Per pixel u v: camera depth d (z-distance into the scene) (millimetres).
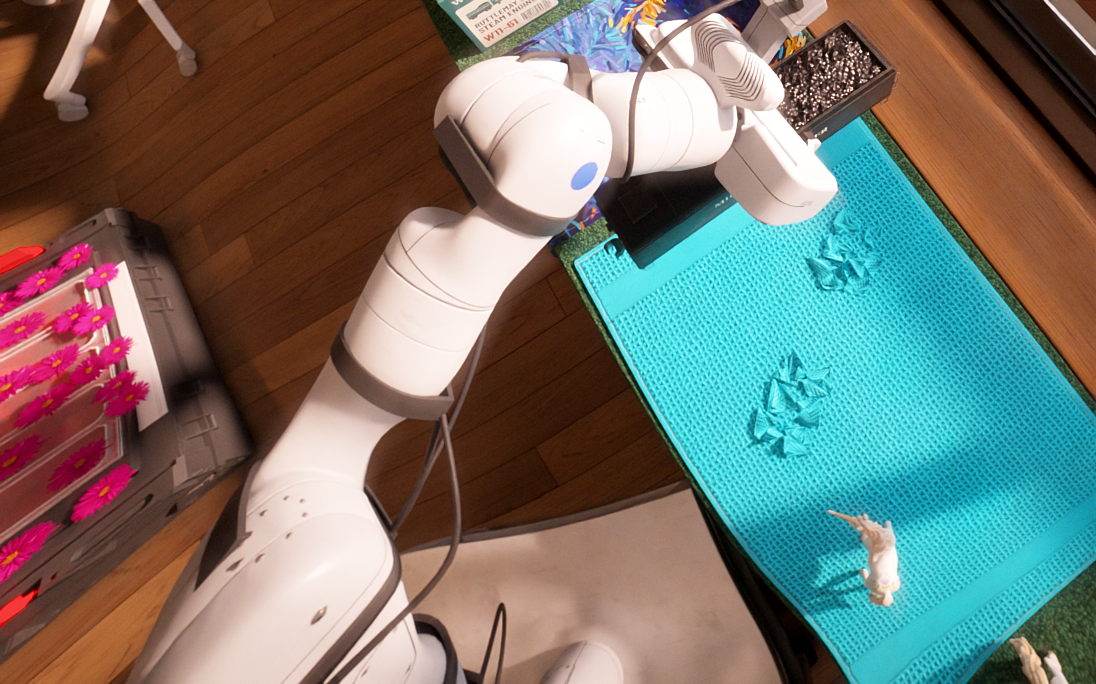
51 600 1140
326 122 1603
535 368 1385
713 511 790
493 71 444
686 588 863
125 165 1553
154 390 1193
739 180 589
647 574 873
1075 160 947
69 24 1729
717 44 568
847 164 952
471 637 826
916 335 864
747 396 842
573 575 868
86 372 1193
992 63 1002
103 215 1329
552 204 419
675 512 913
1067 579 722
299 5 1729
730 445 819
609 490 1288
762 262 904
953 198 933
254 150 1577
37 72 1669
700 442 821
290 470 407
